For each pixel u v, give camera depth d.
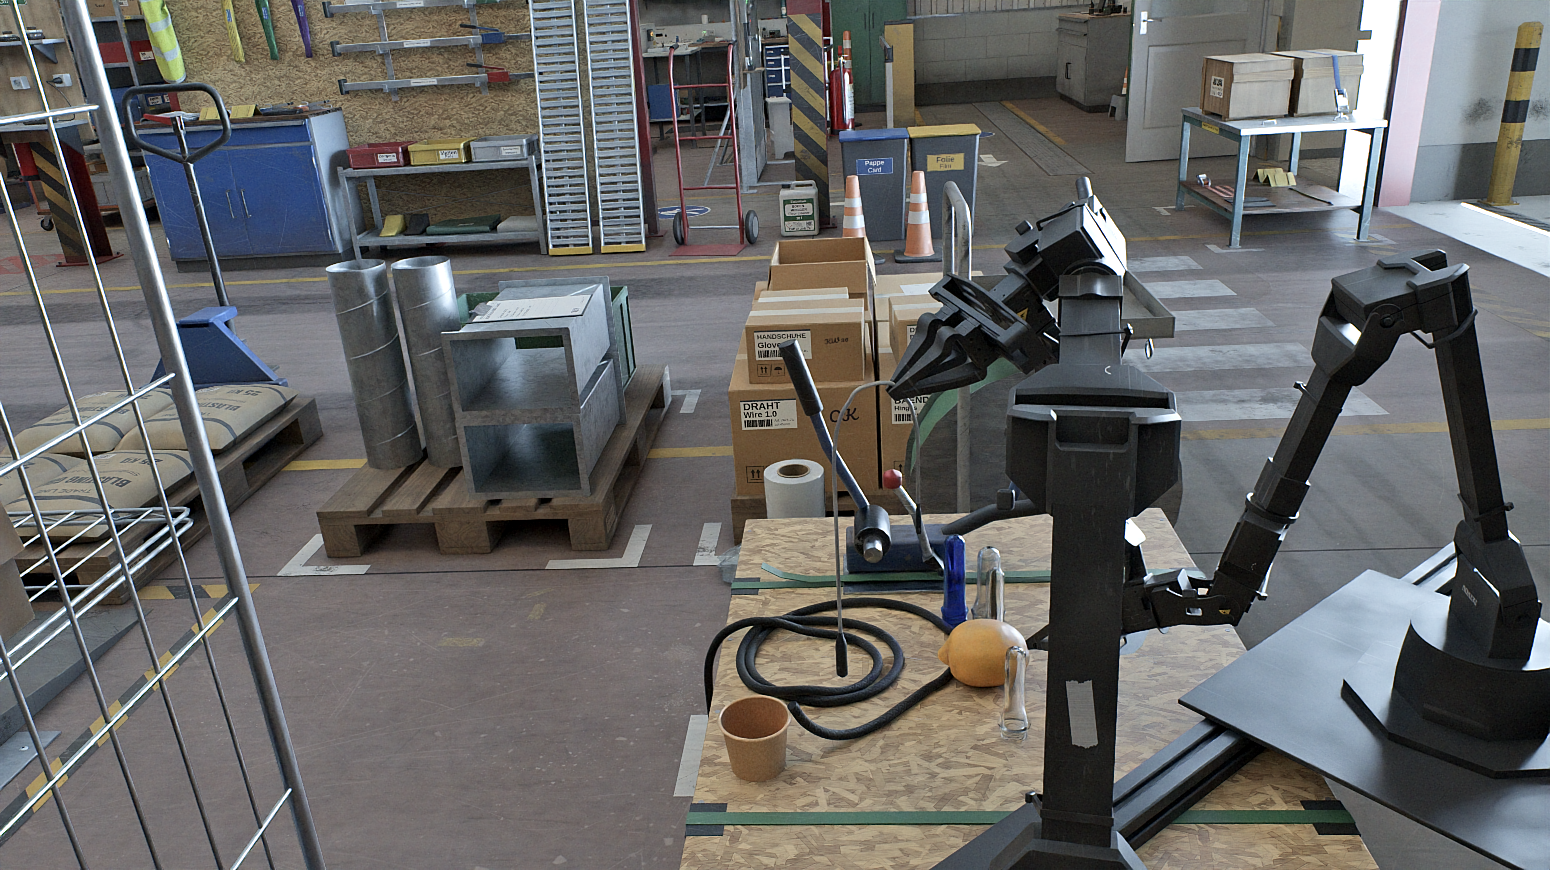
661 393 3.962
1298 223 6.174
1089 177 7.994
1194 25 8.108
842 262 3.395
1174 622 1.057
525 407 2.933
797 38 6.526
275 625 2.755
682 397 4.140
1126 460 0.615
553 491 3.009
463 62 6.707
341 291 3.081
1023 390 0.712
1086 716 0.643
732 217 7.452
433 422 3.215
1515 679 0.968
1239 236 5.736
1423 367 3.926
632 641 2.578
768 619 1.311
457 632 2.667
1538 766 0.957
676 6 13.218
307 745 2.288
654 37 11.423
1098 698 0.640
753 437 2.885
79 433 1.130
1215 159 8.362
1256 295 4.904
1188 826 0.993
